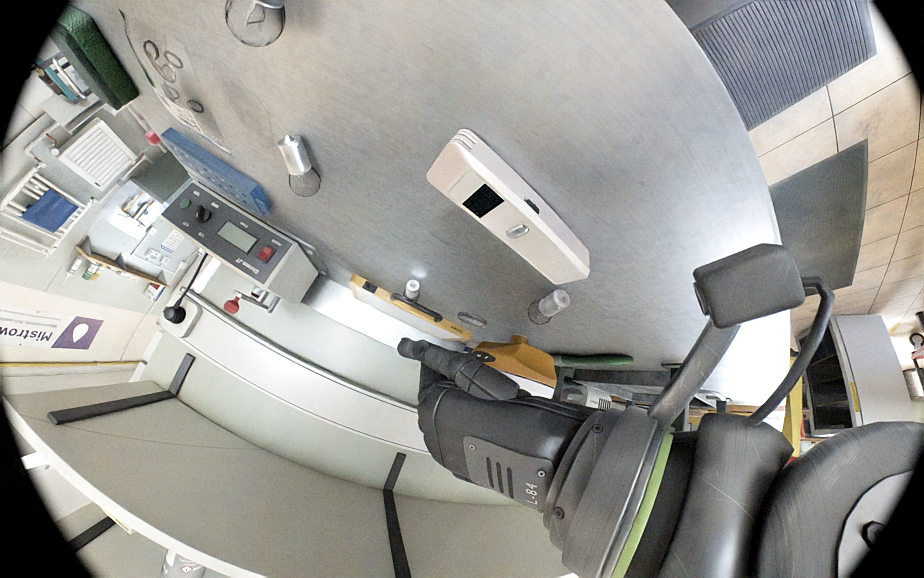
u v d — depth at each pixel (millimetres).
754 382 184
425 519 333
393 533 257
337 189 146
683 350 178
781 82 255
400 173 114
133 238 999
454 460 87
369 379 466
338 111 87
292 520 195
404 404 455
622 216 88
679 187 65
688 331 145
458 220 134
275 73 71
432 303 326
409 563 208
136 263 1087
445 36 51
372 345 494
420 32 51
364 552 200
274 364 356
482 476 77
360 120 89
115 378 885
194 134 130
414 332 528
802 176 377
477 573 218
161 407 205
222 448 238
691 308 120
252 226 258
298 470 314
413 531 286
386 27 51
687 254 88
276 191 182
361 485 369
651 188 71
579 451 55
